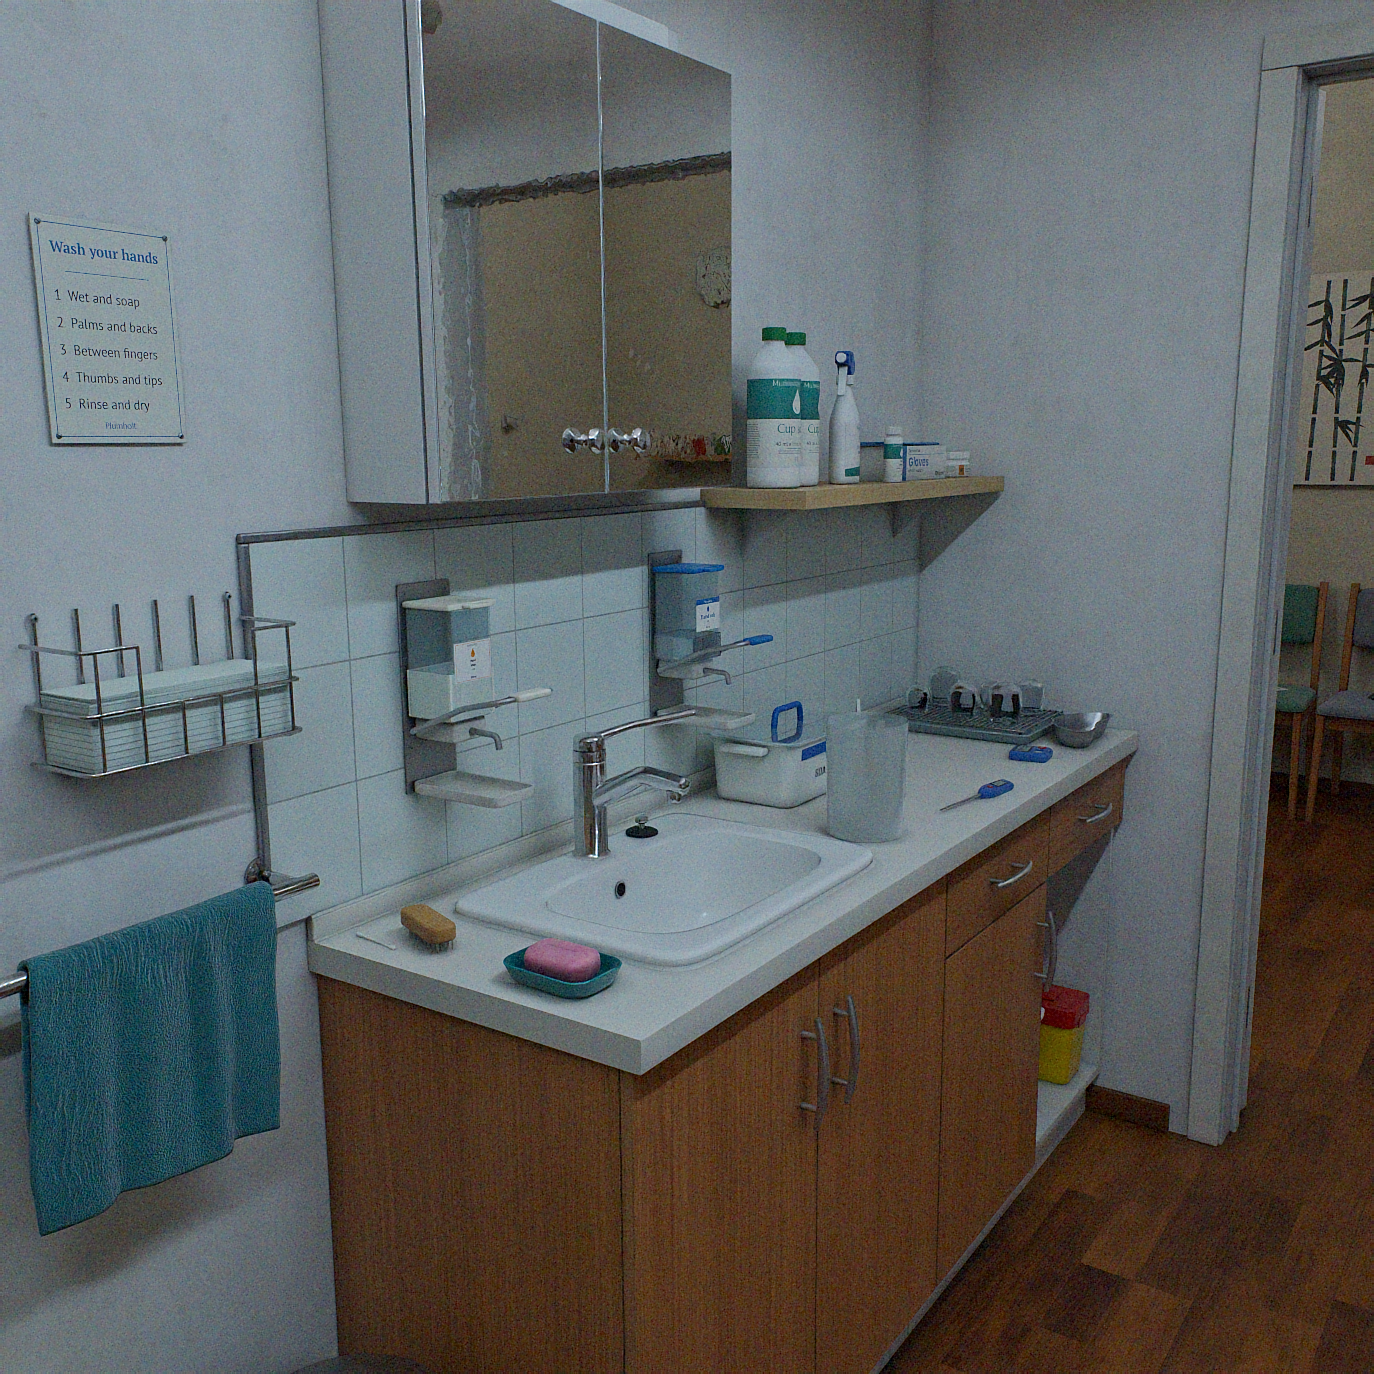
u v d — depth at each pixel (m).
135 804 1.411
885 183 2.653
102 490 1.345
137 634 1.393
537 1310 1.508
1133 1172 2.679
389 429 1.544
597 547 1.998
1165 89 2.521
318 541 1.564
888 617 2.844
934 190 2.800
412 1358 1.649
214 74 1.404
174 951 1.364
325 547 1.573
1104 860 2.795
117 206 1.329
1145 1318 2.241
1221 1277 2.349
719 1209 1.550
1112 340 2.646
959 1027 2.125
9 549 1.273
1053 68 2.628
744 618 2.363
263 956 1.459
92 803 1.370
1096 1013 2.859
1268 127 2.423
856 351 2.624
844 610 2.674
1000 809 2.165
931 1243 2.116
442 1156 1.558
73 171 1.289
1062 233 2.667
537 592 1.895
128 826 1.406
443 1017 1.520
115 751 1.285
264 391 1.492
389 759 1.692
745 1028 1.559
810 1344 1.787
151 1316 1.494
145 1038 1.342
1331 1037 3.274
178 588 1.427
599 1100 1.403
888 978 1.880
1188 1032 2.782
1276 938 3.914
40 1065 1.258
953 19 2.722
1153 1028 2.822
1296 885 4.372
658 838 1.959
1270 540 2.589
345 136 1.509
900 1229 2.005
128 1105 1.343
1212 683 2.642
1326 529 5.345
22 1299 1.364
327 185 1.536
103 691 1.295
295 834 1.579
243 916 1.432
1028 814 2.232
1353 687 5.381
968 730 2.659
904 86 2.677
